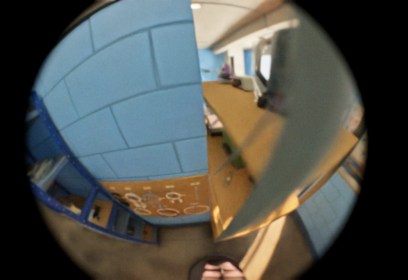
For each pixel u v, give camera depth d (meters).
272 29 0.827
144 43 0.203
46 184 0.170
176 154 0.457
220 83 0.601
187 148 0.441
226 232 0.240
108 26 0.136
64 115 0.254
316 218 0.605
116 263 0.683
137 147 0.414
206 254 0.930
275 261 0.610
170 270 0.744
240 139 0.143
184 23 0.183
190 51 0.238
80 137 0.336
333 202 0.440
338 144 0.091
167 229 1.267
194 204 0.762
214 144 0.746
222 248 0.973
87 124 0.311
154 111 0.335
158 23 0.172
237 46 3.080
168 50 0.229
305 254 0.482
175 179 0.536
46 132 0.258
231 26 1.382
